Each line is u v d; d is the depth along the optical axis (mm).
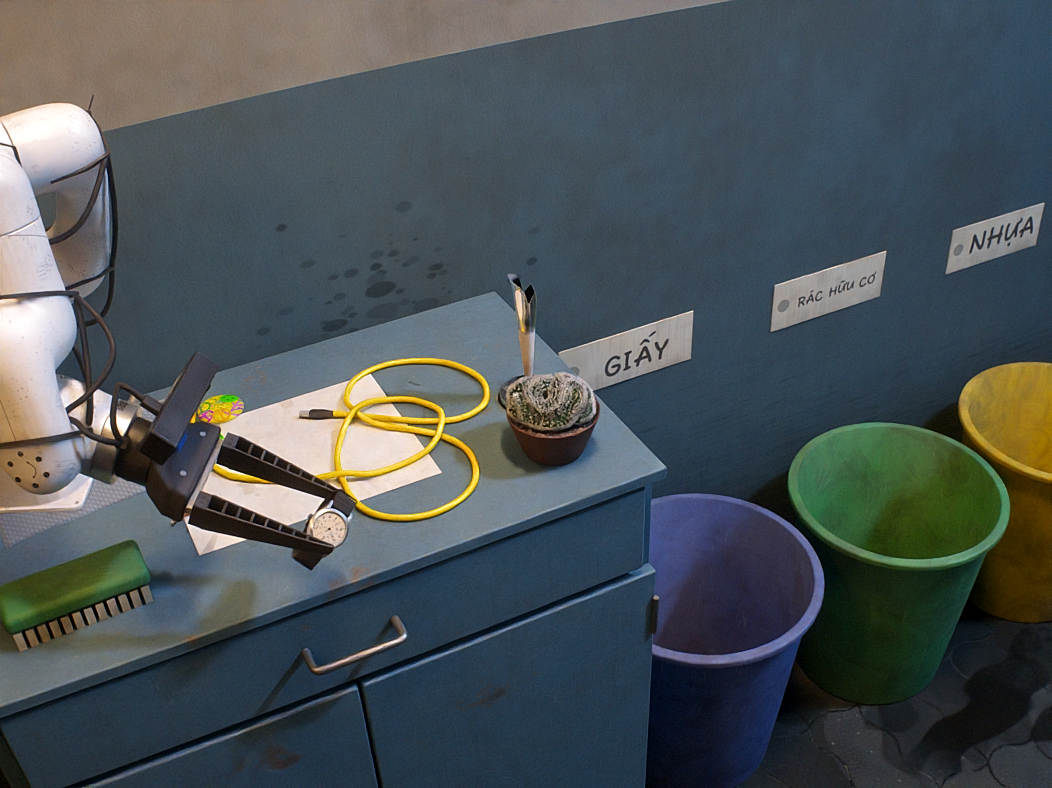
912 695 2088
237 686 1182
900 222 1968
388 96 1417
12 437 962
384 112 1426
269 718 1235
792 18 1635
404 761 1372
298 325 1531
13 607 1092
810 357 2042
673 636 2115
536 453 1294
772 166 1767
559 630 1374
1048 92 1973
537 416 1281
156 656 1106
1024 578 2146
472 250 1596
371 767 1350
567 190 1616
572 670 1428
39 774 1120
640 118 1608
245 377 1474
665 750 1865
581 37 1497
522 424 1292
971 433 2072
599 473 1299
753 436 2082
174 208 1364
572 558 1317
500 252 1619
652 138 1635
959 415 2125
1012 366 2235
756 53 1639
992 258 2138
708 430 2017
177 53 1270
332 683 1245
